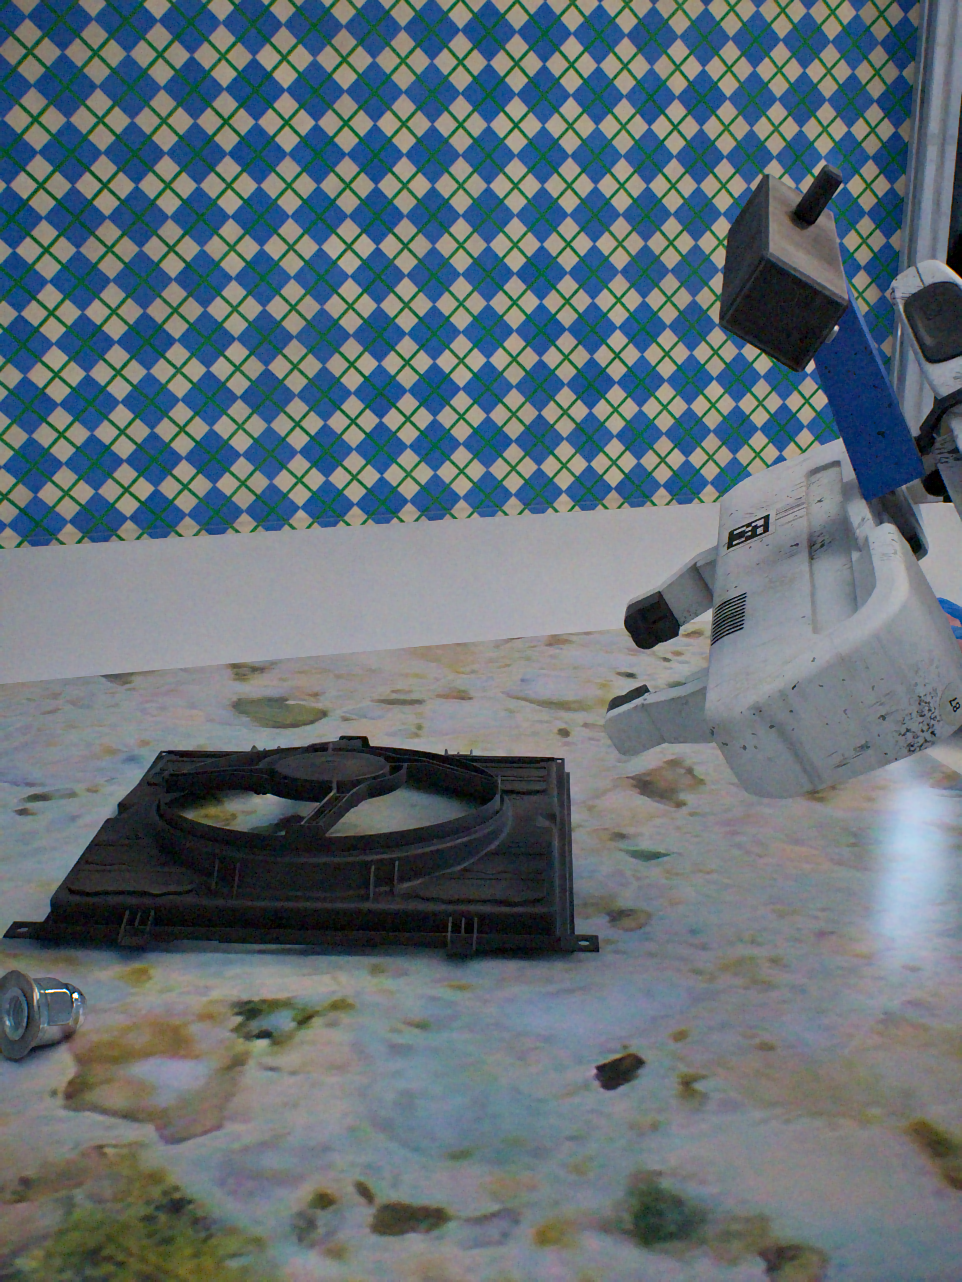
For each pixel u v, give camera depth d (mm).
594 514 1266
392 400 1203
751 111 1223
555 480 1264
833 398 493
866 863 614
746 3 1196
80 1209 407
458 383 1215
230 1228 399
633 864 613
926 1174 421
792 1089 461
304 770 606
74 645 906
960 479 491
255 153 1118
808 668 447
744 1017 501
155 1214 405
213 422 1166
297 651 895
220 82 1096
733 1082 464
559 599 1007
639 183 1212
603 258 1221
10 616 967
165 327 1135
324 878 547
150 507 1170
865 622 444
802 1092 459
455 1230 399
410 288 1181
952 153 1254
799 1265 386
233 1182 418
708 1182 418
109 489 1157
